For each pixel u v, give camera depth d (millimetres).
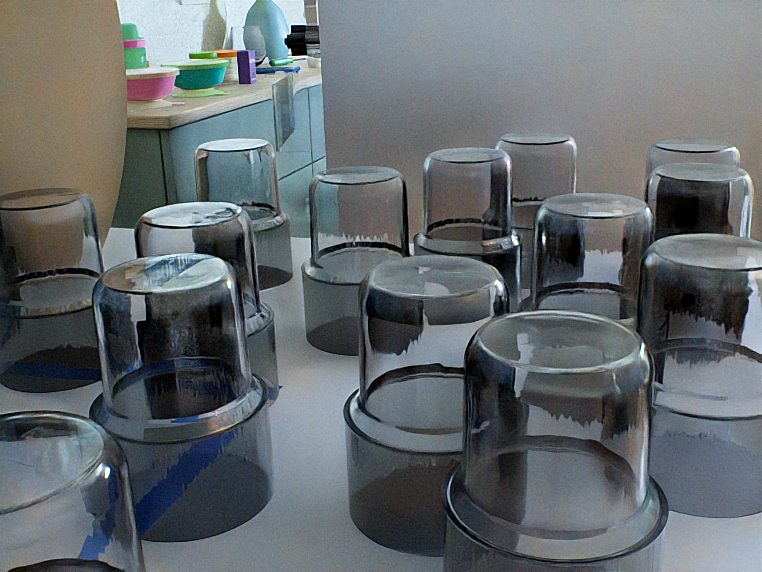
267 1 2422
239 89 1747
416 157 1138
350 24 1087
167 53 2203
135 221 1504
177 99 1616
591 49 1085
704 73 1089
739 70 1086
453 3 1074
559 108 1110
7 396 545
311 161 2013
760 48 1077
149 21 2118
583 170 1135
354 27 1088
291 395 534
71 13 713
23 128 695
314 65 2164
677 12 1067
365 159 1142
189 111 1466
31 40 684
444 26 1083
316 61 2159
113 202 808
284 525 405
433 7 1076
